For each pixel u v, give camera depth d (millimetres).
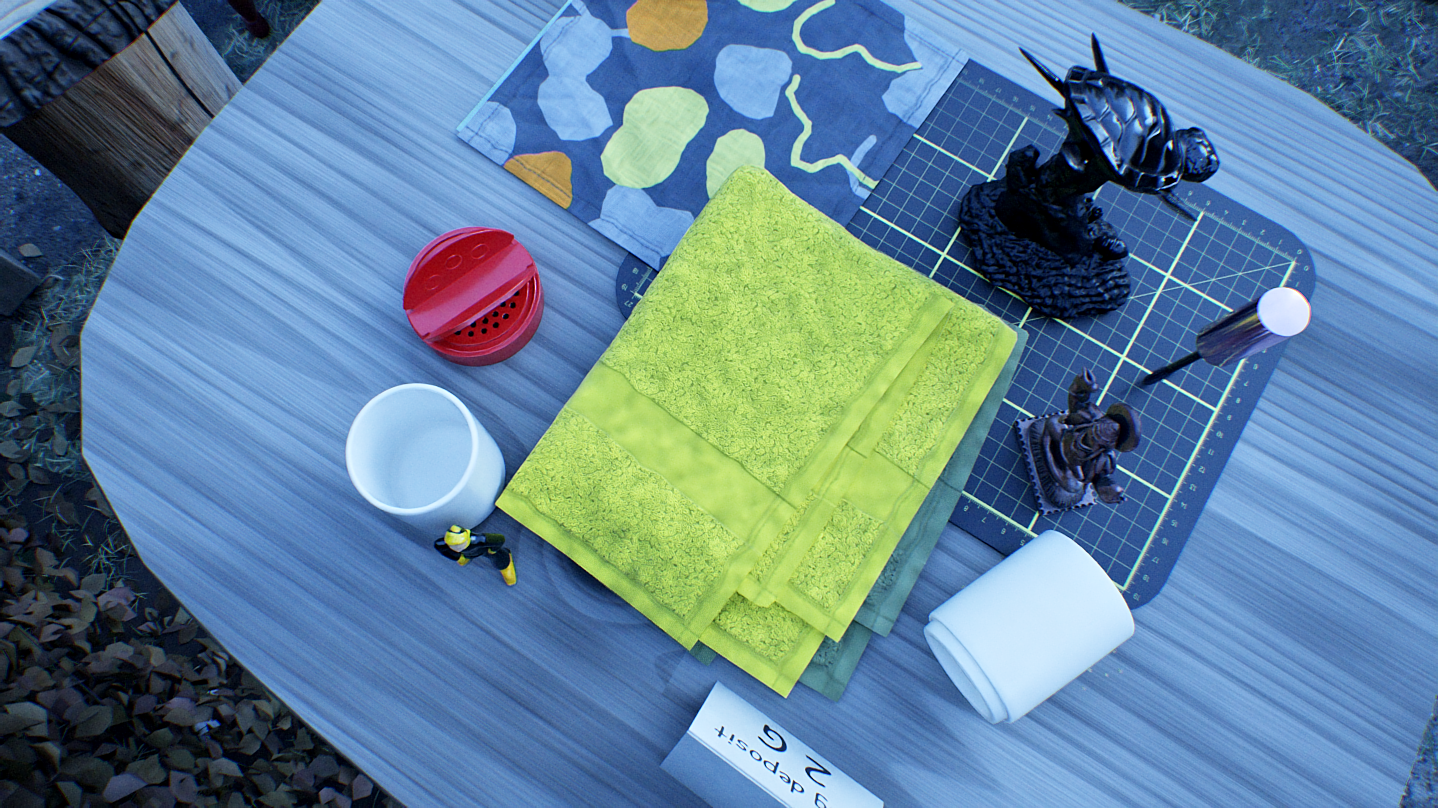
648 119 524
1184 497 474
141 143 903
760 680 451
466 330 481
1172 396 485
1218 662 459
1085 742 451
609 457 452
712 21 538
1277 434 484
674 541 443
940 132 520
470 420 416
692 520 444
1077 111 392
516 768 450
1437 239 507
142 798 928
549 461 454
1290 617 463
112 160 900
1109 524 471
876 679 458
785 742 440
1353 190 514
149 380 495
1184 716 453
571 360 496
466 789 448
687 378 459
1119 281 486
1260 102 527
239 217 516
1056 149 517
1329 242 508
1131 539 469
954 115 523
